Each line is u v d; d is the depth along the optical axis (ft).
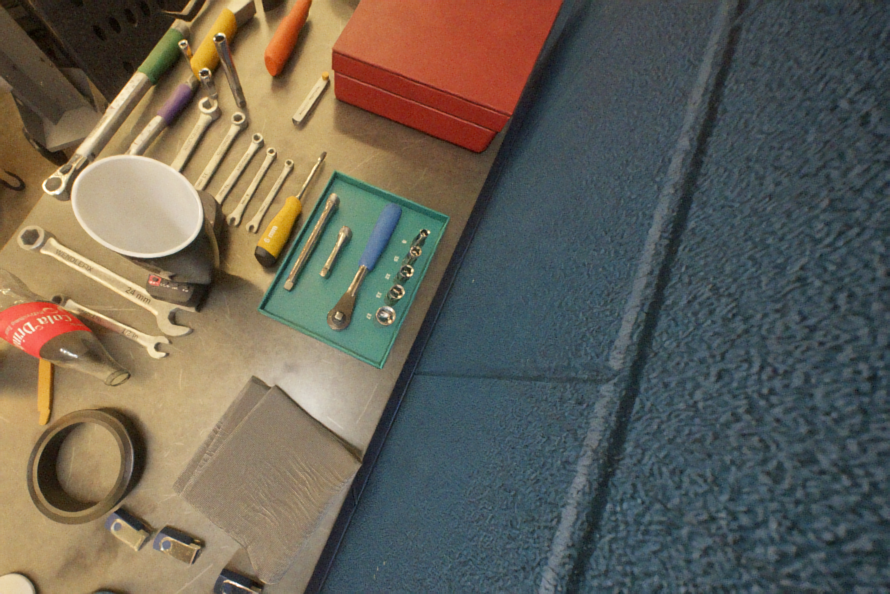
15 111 4.351
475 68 0.830
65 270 0.899
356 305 0.858
